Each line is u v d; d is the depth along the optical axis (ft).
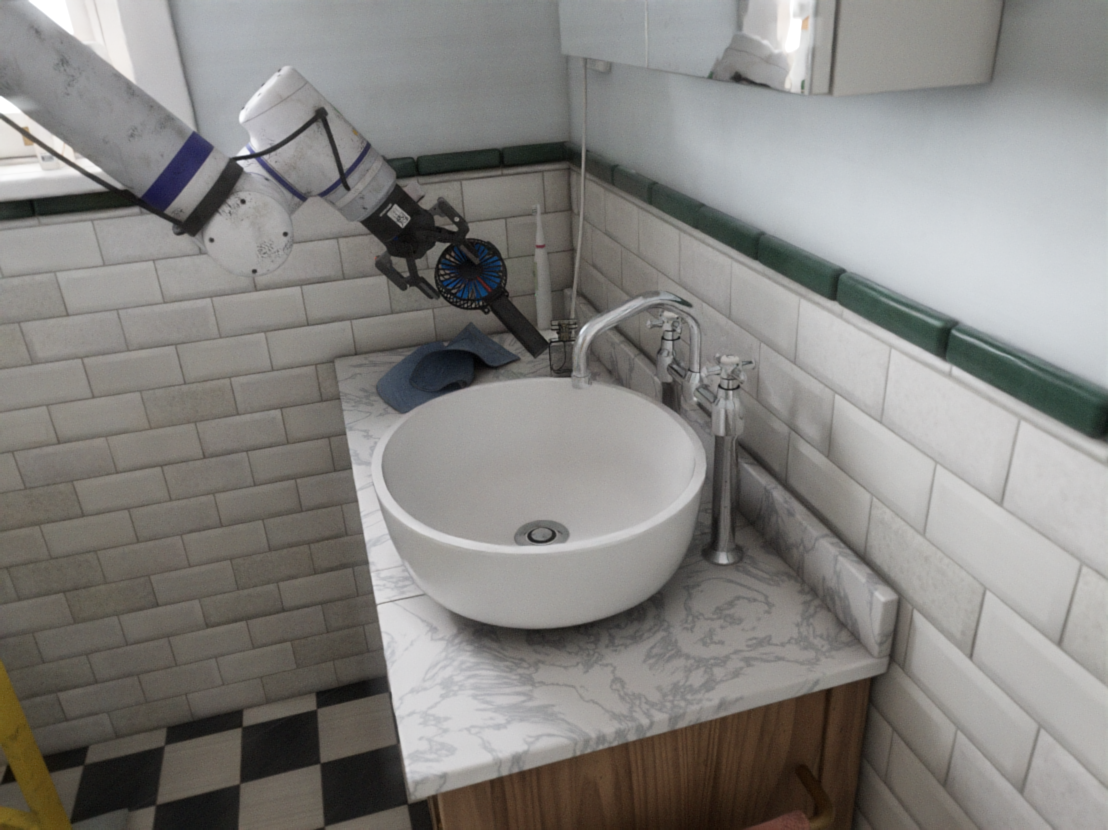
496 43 4.804
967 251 2.164
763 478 3.270
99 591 5.432
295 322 5.092
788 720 2.810
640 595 2.792
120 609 5.522
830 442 2.889
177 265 4.781
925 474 2.425
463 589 2.700
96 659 5.617
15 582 5.266
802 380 2.978
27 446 4.957
